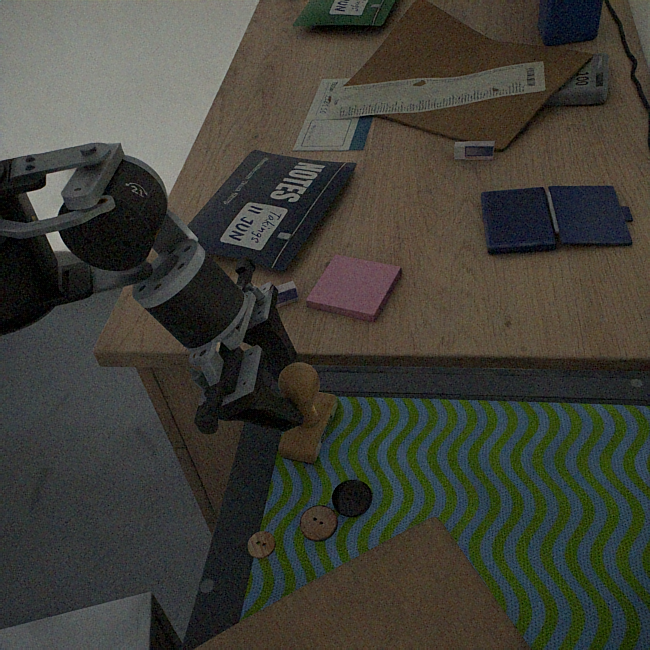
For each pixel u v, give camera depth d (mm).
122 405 1688
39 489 1554
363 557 509
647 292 702
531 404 587
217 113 1067
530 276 739
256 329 540
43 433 1661
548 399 591
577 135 902
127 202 438
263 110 1056
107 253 462
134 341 749
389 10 1191
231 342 492
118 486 1530
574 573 488
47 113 1697
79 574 1402
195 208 905
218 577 520
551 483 536
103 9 1507
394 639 469
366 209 857
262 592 506
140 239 453
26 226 414
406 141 948
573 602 476
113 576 1389
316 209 843
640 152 859
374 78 1052
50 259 472
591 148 879
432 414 593
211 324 486
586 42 1059
